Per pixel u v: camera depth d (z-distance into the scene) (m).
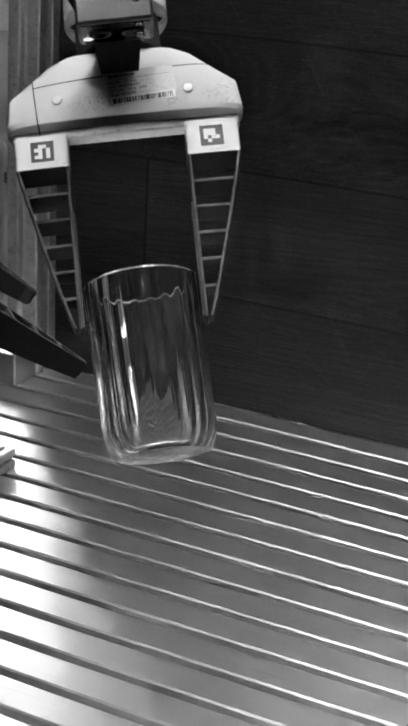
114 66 0.696
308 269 1.264
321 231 1.239
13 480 1.183
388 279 1.230
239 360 1.346
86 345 1.425
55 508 1.139
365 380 1.291
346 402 1.311
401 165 1.172
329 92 1.170
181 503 1.160
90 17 0.639
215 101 0.704
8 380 1.396
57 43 1.266
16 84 1.270
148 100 0.703
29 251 1.356
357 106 1.164
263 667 0.931
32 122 0.702
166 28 1.212
